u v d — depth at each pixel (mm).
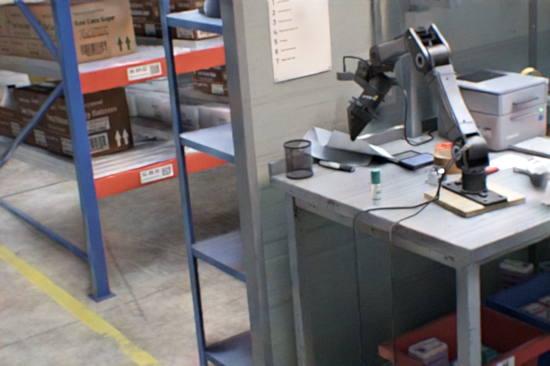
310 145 2764
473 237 2271
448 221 2380
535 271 3708
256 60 2763
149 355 3740
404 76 3019
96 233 4194
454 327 2965
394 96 3033
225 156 3029
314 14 2843
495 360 2676
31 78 7142
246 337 3564
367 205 2531
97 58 4330
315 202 2671
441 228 2340
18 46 4817
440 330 2931
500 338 2939
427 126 3141
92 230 4180
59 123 4578
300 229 2859
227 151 3032
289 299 3024
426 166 2798
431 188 2620
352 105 2808
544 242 3702
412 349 2784
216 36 4662
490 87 2870
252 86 2774
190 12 3164
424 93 3172
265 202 2889
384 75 2785
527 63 3431
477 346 2355
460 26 3201
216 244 3378
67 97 4003
